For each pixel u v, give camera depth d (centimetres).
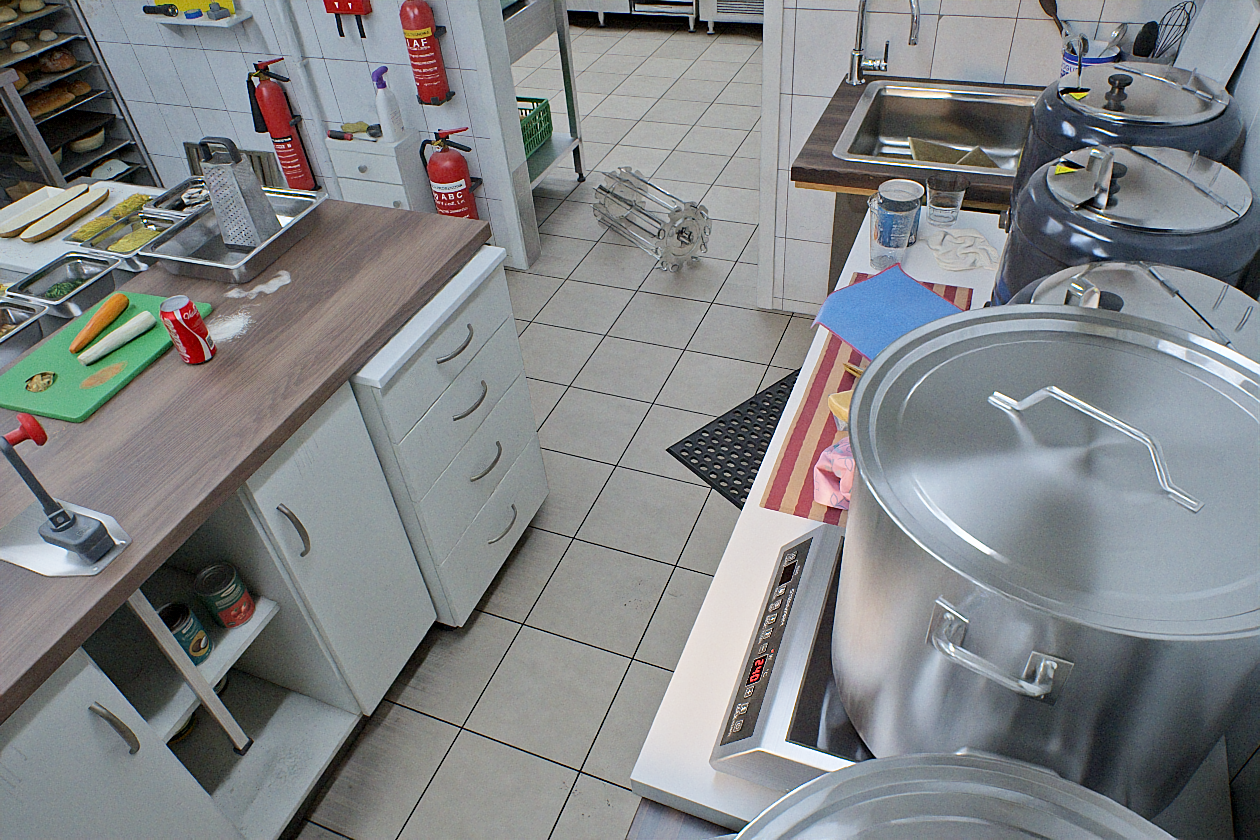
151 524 130.8
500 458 215.7
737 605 114.5
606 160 427.4
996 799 63.0
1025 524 64.7
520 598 229.9
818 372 149.6
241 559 162.9
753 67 507.1
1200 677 60.1
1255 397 73.4
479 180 333.0
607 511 251.1
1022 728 67.6
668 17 588.6
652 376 296.6
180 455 142.3
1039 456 69.7
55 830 123.8
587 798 188.1
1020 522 64.9
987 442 71.4
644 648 215.5
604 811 185.7
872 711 81.9
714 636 111.2
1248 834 86.7
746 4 533.3
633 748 196.0
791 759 88.0
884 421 74.7
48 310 176.0
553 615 225.0
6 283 191.9
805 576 105.5
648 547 239.8
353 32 314.3
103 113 386.3
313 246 192.3
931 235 180.8
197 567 173.7
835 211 287.1
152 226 206.1
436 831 185.1
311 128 351.4
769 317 317.5
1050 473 68.3
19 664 113.2
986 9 232.7
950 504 66.8
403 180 329.0
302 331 167.1
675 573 232.4
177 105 372.4
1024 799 62.5
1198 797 91.8
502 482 219.4
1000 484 67.9
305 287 179.3
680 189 398.5
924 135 251.0
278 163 371.3
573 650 216.5
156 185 405.6
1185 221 111.3
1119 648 58.4
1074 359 78.6
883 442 72.7
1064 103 143.7
